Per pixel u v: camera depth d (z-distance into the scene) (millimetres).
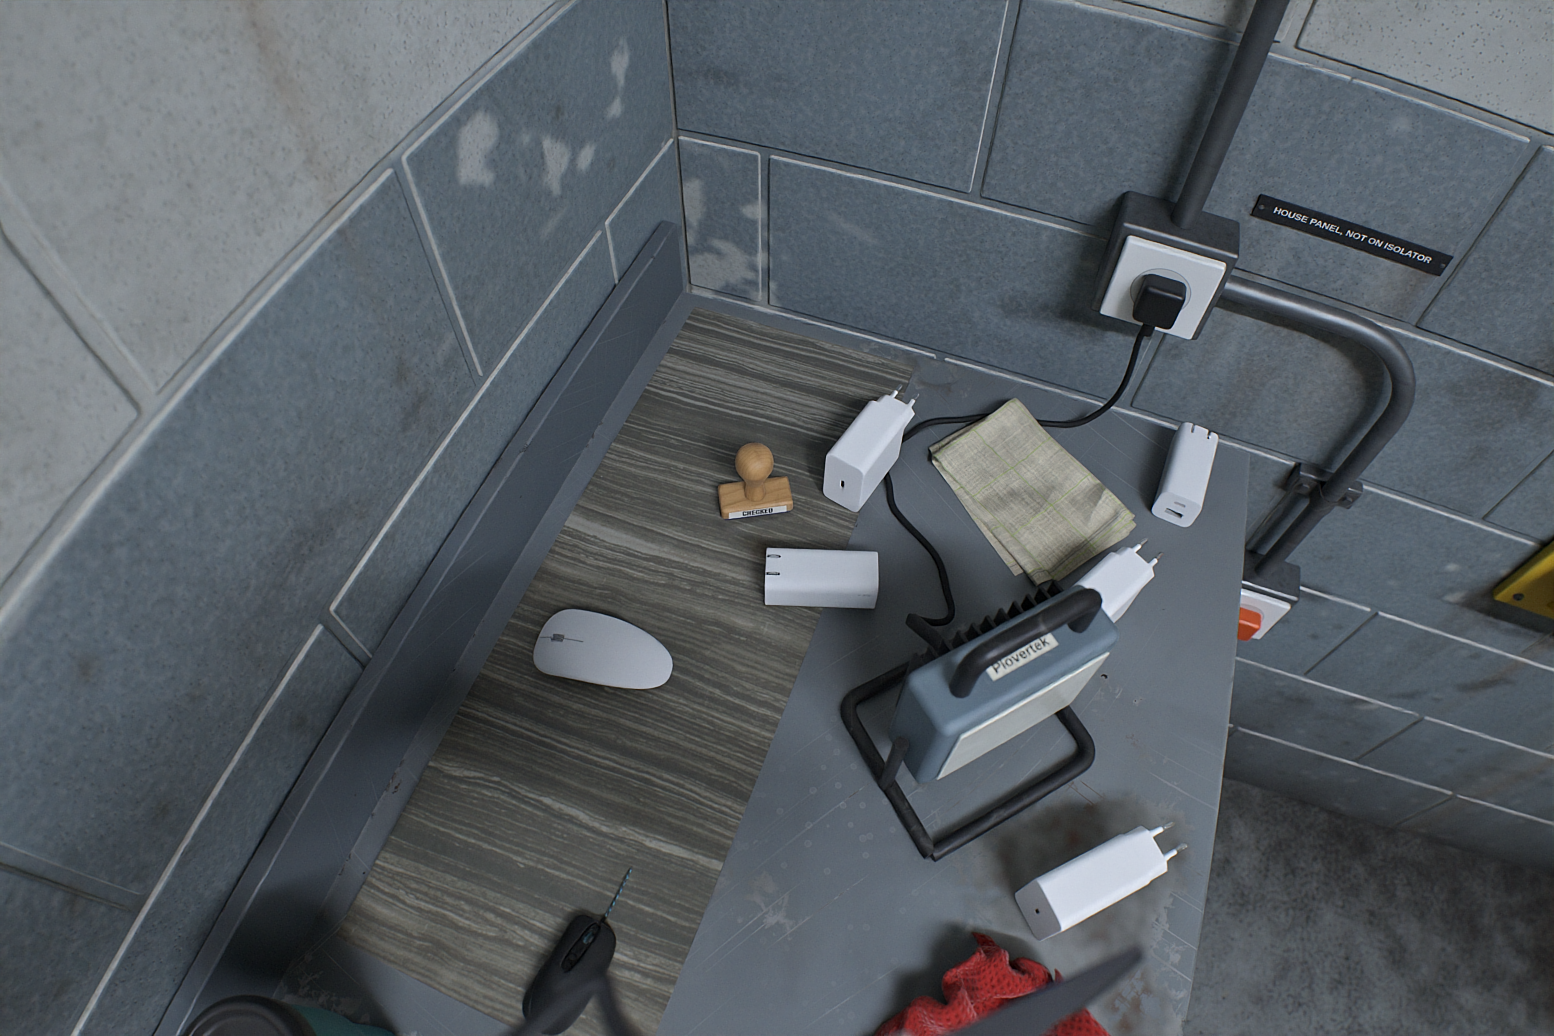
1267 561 955
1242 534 762
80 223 305
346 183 445
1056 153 705
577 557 742
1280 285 722
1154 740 657
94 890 399
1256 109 608
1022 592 730
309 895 562
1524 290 620
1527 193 561
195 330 380
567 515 769
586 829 616
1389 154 590
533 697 672
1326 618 1043
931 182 774
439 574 633
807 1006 554
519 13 536
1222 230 677
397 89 457
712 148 829
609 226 763
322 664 549
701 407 834
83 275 314
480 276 598
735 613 714
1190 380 840
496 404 673
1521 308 633
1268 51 545
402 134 474
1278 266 705
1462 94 532
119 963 421
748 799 630
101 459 348
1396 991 1268
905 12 654
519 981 557
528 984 556
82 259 311
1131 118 655
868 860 609
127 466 363
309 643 534
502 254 616
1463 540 853
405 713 631
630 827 618
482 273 599
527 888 592
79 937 389
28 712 338
